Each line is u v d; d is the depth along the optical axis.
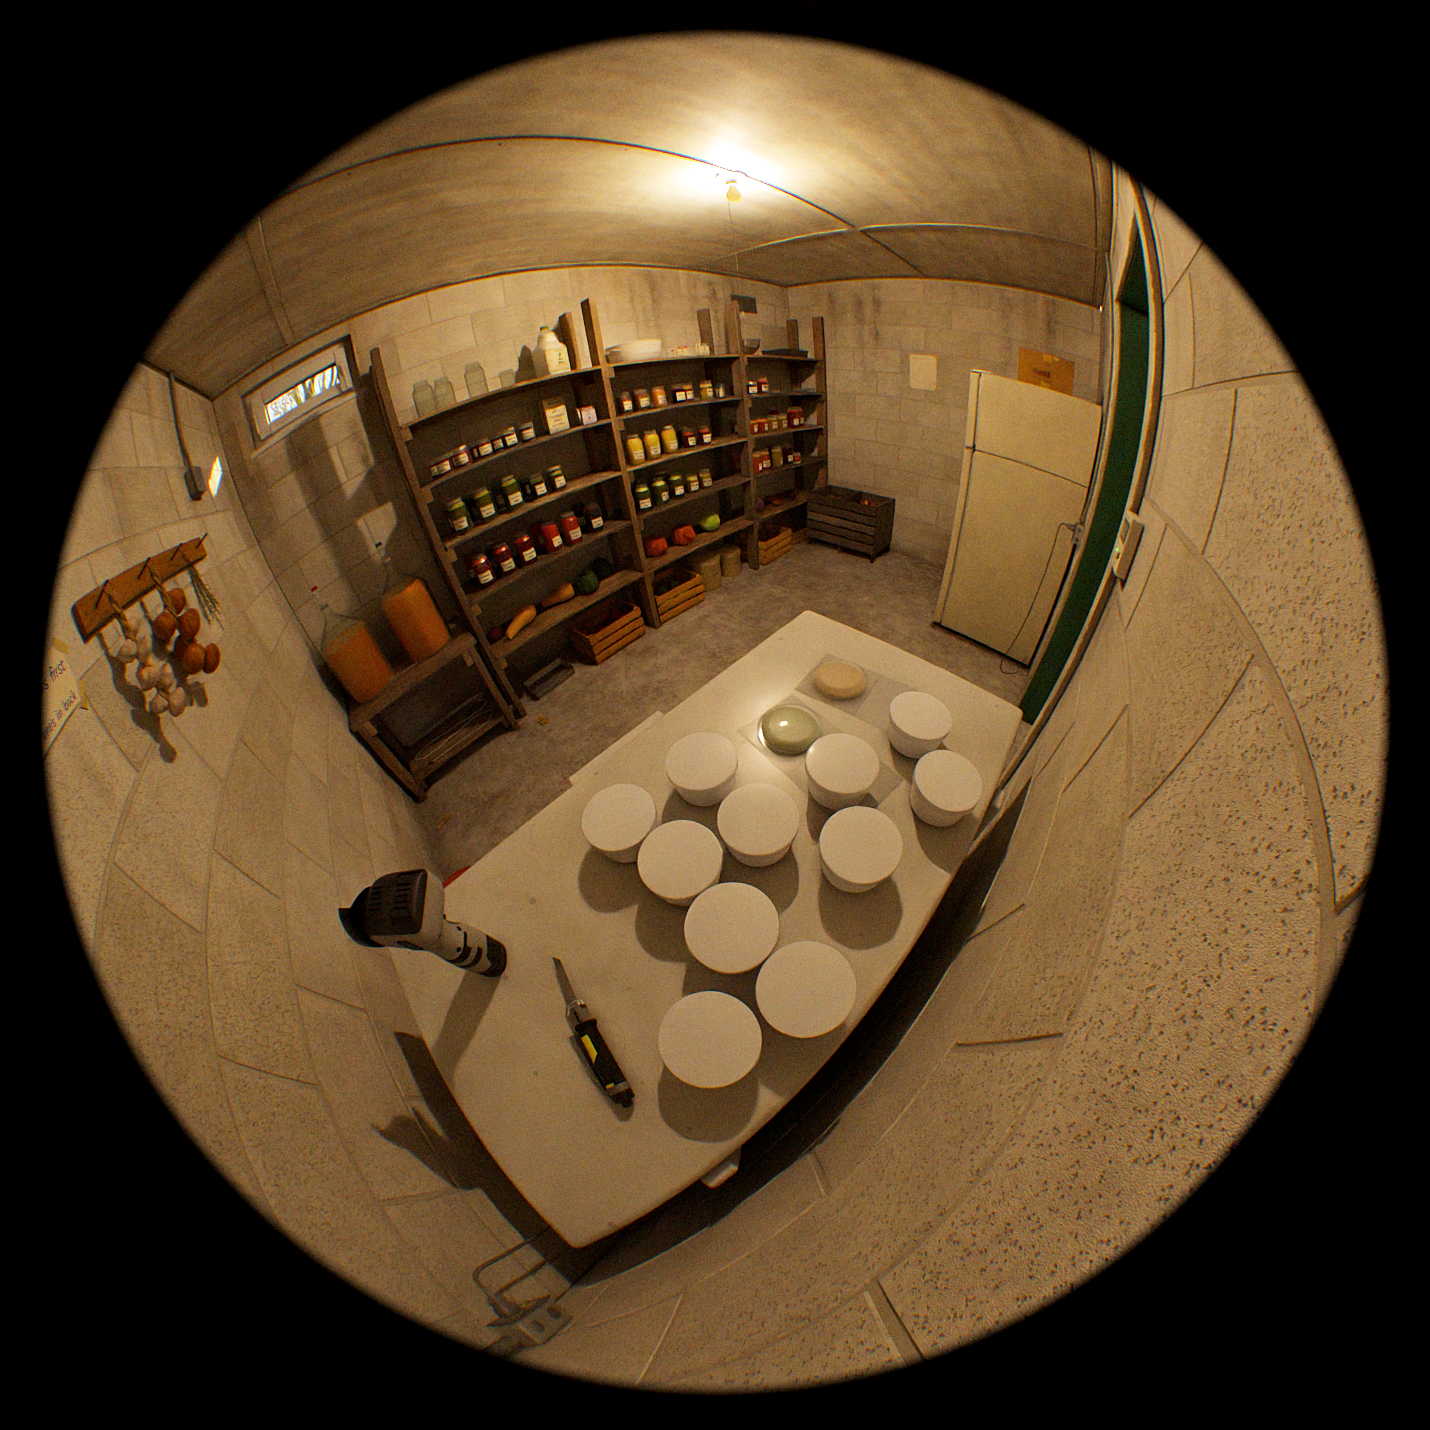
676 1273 0.136
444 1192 0.206
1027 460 1.331
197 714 0.351
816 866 0.559
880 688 0.805
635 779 0.710
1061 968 0.201
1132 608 0.387
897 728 0.644
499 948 0.479
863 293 1.787
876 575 2.894
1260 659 0.081
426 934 0.322
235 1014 0.145
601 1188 0.245
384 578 1.497
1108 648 0.474
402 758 1.960
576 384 1.646
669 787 0.691
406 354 0.979
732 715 0.797
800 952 0.416
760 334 2.252
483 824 1.663
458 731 1.966
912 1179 0.131
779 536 3.094
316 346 0.605
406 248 0.426
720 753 0.644
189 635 0.303
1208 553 0.155
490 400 1.370
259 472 0.729
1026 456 1.322
